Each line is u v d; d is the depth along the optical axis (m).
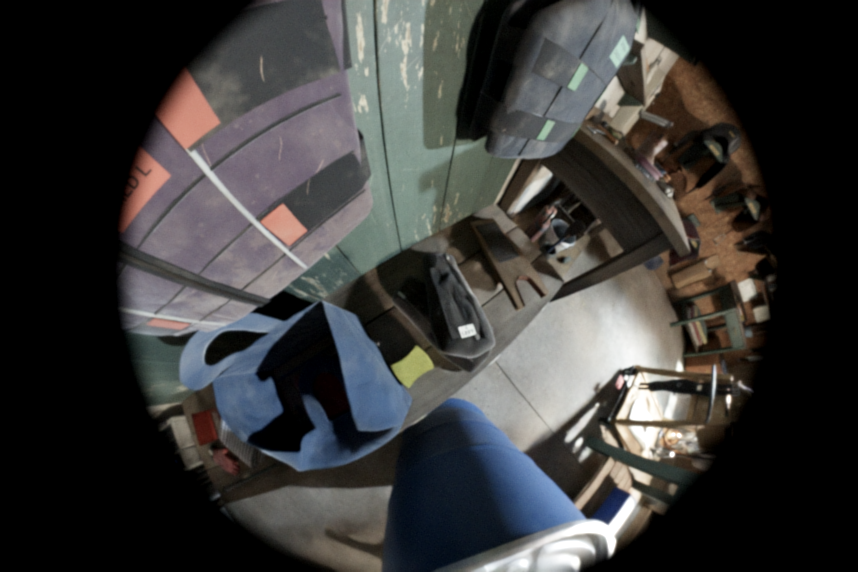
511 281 0.457
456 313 0.382
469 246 0.553
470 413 0.559
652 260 1.303
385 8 0.057
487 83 0.153
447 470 0.243
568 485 0.504
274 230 0.090
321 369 0.313
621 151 0.349
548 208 0.701
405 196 0.328
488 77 0.146
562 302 1.047
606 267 0.438
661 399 0.765
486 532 0.089
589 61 0.091
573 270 1.177
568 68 0.103
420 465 0.281
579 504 0.308
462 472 0.230
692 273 0.931
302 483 0.371
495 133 0.201
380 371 0.297
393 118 0.178
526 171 0.518
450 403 0.694
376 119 0.166
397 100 0.159
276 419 0.223
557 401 0.770
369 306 0.433
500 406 0.743
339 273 0.383
